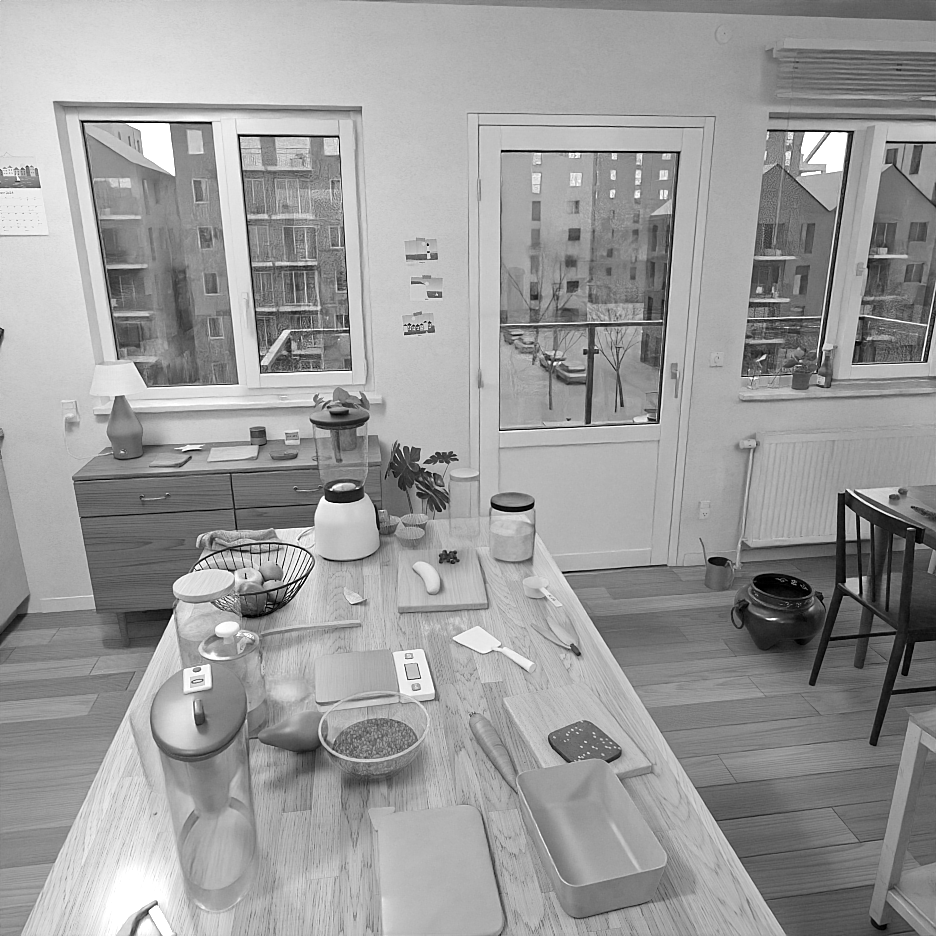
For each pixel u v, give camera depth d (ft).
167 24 9.353
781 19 10.391
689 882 3.079
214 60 9.546
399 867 3.120
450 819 3.374
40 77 9.328
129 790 3.617
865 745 8.319
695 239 11.165
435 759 3.813
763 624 9.904
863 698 9.156
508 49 10.004
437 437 11.509
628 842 3.243
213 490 9.718
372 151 10.142
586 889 2.833
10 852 6.966
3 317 10.101
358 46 9.735
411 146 10.194
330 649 4.835
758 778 7.830
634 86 10.378
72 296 10.147
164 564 9.926
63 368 10.411
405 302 10.818
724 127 10.723
